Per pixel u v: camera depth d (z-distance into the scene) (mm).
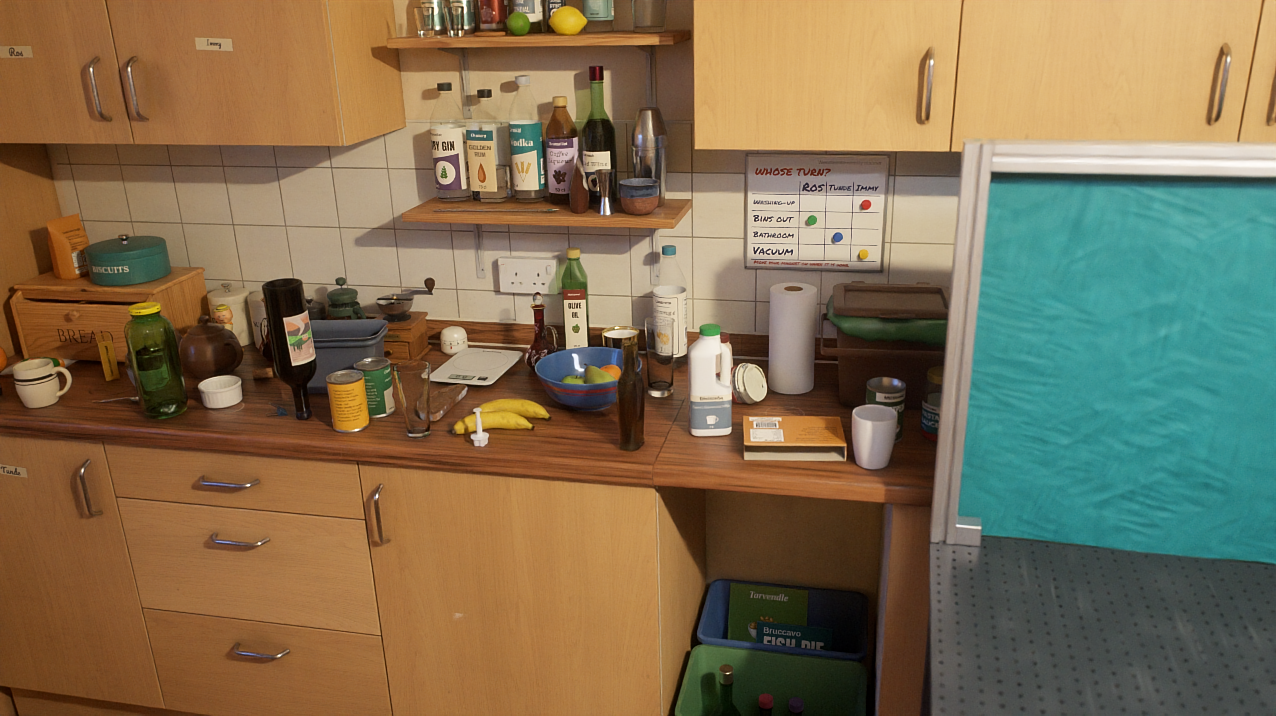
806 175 2257
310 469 2102
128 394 2316
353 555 2157
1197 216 1470
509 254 2485
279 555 2201
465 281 2536
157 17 2122
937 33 1812
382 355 2316
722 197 2322
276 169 2539
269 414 2186
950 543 1699
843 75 1871
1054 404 1620
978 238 1514
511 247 2477
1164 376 1559
